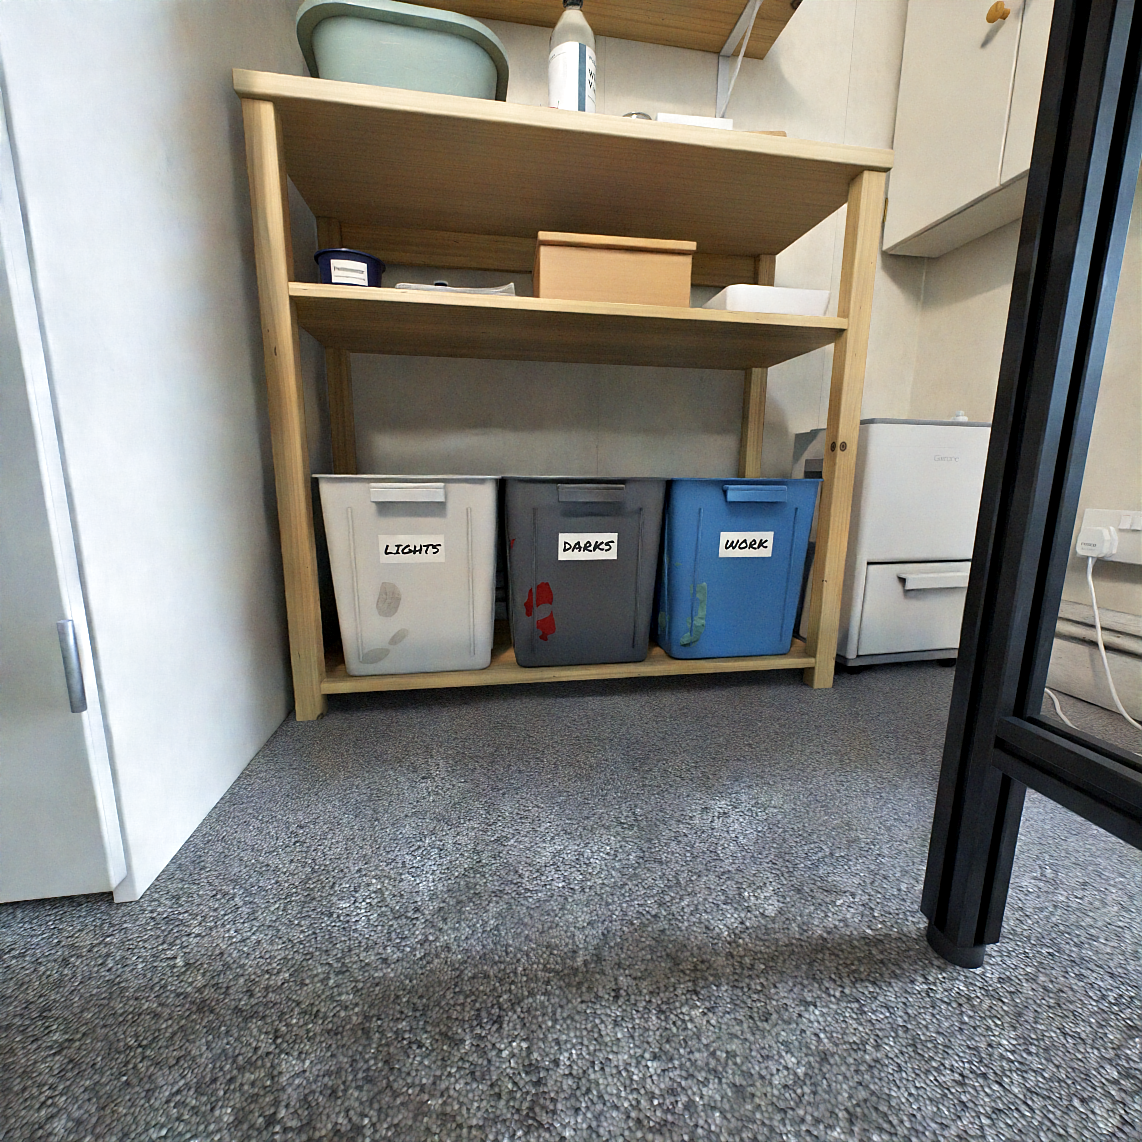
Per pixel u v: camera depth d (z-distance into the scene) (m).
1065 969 0.417
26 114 0.375
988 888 0.410
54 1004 0.383
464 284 1.101
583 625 0.897
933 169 1.062
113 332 0.459
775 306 0.857
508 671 0.886
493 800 0.629
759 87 1.127
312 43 0.755
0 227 0.357
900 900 0.485
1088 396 0.341
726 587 0.925
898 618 1.006
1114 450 0.891
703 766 0.708
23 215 0.375
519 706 0.889
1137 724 0.816
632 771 0.694
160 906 0.471
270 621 0.784
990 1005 0.388
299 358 0.760
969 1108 0.324
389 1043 0.359
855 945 0.437
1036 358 0.344
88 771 0.428
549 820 0.594
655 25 1.032
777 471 1.290
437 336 0.931
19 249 0.370
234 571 0.674
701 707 0.891
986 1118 0.319
